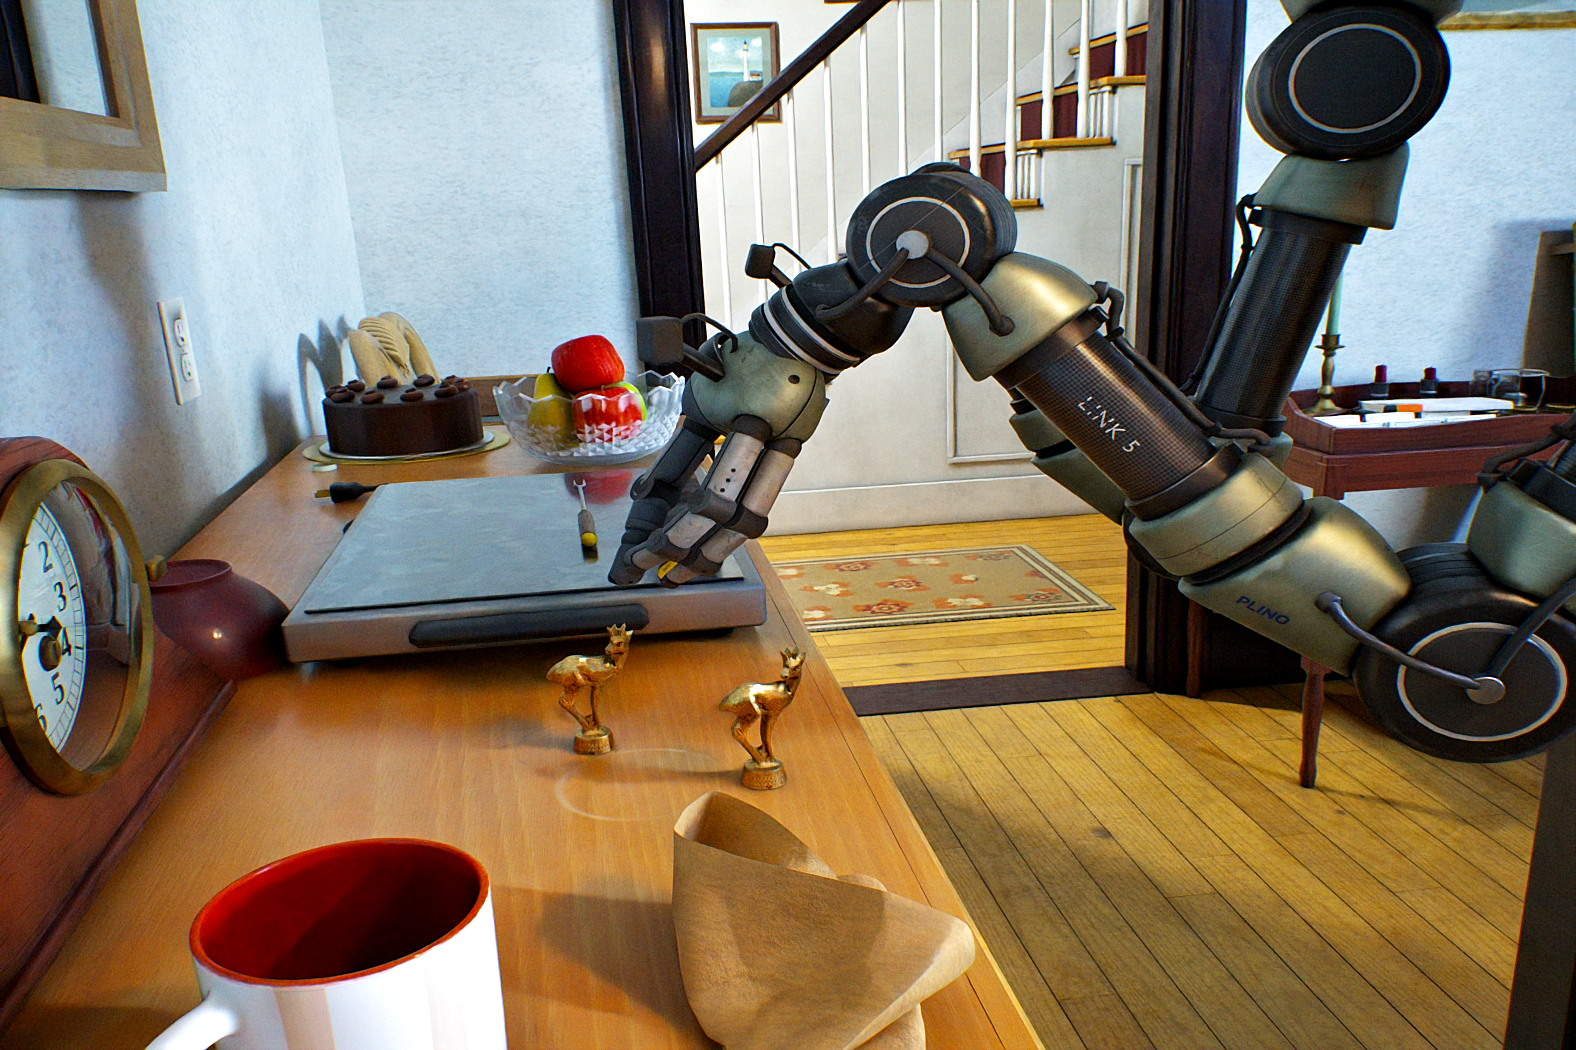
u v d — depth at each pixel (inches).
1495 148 102.44
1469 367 107.58
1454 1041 65.96
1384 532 111.00
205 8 59.20
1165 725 105.51
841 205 193.90
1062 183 161.05
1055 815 91.16
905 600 139.05
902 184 24.36
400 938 17.67
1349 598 24.21
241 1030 14.57
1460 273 105.09
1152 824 89.46
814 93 188.82
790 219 193.51
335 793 25.70
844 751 26.56
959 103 191.91
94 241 42.62
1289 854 84.92
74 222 41.04
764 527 26.45
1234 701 109.88
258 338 62.85
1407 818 89.02
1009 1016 17.99
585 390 56.90
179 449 49.23
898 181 24.41
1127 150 160.93
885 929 17.68
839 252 195.09
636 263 95.67
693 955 18.11
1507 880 80.71
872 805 24.21
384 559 36.28
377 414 59.48
